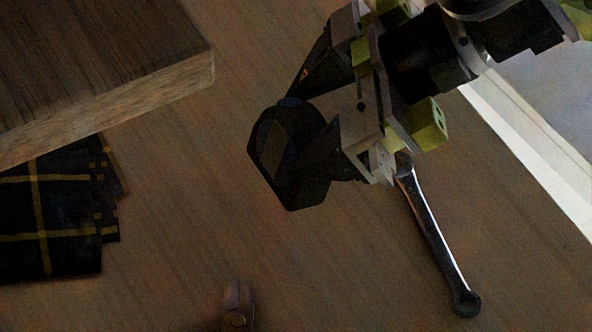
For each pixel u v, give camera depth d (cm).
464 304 106.3
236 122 118.1
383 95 93.1
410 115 94.0
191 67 62.7
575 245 109.9
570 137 121.0
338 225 111.1
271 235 110.5
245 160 115.4
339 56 101.1
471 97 240.6
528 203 112.6
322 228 110.9
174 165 115.1
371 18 101.6
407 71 94.4
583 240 110.2
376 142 92.2
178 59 62.0
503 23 91.9
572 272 108.3
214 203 112.5
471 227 111.0
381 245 109.9
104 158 115.0
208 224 111.2
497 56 93.6
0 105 59.9
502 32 92.2
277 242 110.0
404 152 115.3
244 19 126.1
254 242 110.0
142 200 112.7
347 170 93.9
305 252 109.4
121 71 61.2
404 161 114.7
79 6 63.8
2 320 105.3
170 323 105.2
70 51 62.0
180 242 110.0
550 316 105.6
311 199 102.1
